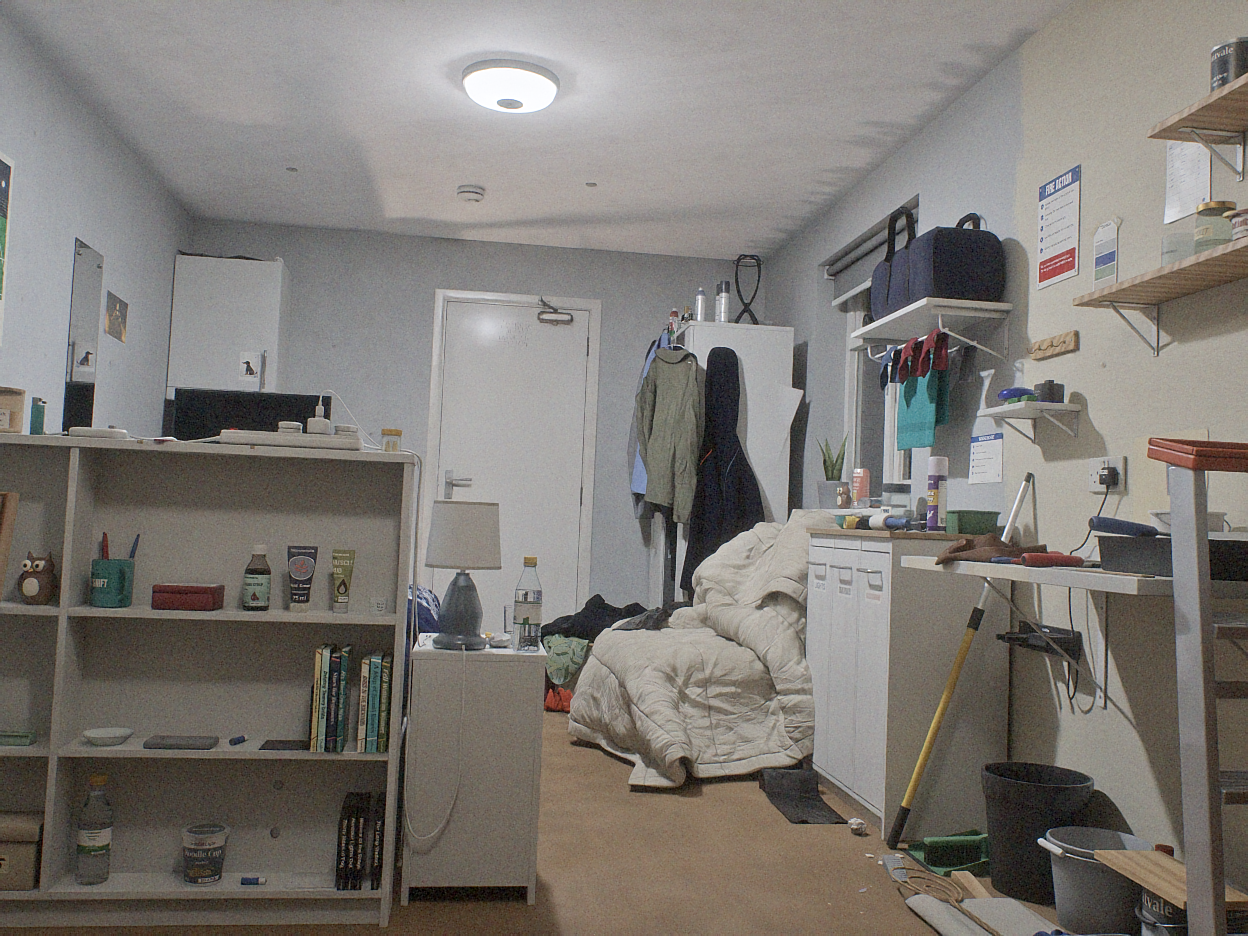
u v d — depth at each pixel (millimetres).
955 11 3073
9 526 1231
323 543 2381
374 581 2392
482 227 5596
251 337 5369
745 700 3803
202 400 5220
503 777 2421
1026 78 3224
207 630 2338
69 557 2199
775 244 5687
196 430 5209
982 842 2857
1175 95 2517
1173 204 2498
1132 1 2706
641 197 4962
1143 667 2529
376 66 3624
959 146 3660
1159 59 2584
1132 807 2544
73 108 3953
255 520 2363
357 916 2261
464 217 5422
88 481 2276
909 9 3073
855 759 3281
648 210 5165
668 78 3621
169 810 2309
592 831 3003
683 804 3333
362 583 2389
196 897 2201
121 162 4499
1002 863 2618
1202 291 2388
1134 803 2537
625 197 4973
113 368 4527
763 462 5083
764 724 3789
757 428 5087
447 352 5819
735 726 3763
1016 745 3088
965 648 3010
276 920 2238
